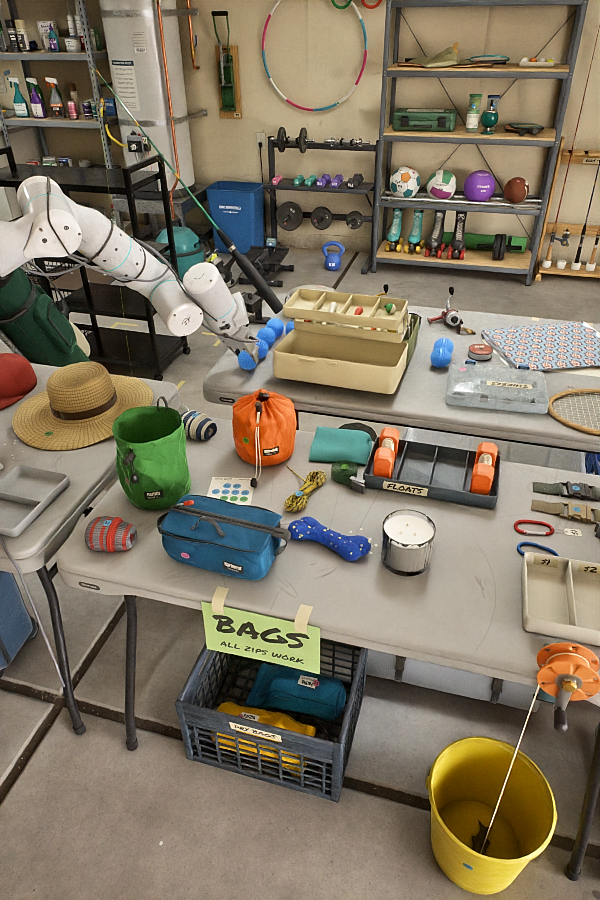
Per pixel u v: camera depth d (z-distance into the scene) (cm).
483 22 404.8
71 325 278.0
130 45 419.3
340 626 113.9
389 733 174.9
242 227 496.2
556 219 444.5
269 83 460.2
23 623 192.8
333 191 450.4
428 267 480.3
